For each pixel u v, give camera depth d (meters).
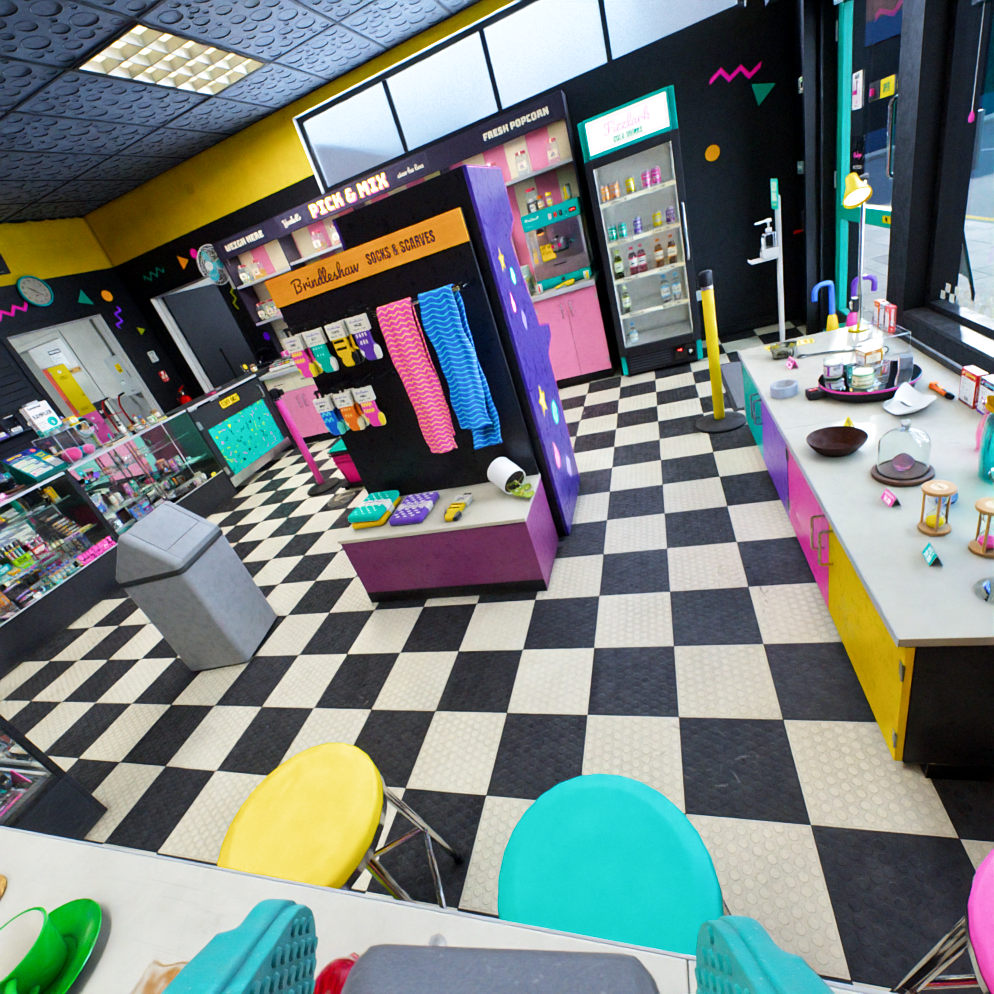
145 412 7.140
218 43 3.251
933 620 1.093
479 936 0.497
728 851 1.269
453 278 2.084
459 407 2.190
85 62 2.941
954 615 1.088
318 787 1.014
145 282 6.027
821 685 1.563
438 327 2.012
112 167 4.675
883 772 1.313
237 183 5.147
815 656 1.653
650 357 4.421
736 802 1.358
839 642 1.670
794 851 1.228
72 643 3.393
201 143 4.858
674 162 3.627
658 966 0.438
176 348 6.405
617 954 0.052
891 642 1.171
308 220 4.883
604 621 2.076
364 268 2.142
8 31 2.494
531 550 2.254
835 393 2.020
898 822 1.215
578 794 0.845
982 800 1.202
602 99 4.075
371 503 2.596
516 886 0.756
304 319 2.350
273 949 0.094
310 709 2.159
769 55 3.705
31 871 0.730
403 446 2.588
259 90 4.151
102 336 6.617
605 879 0.728
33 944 0.604
